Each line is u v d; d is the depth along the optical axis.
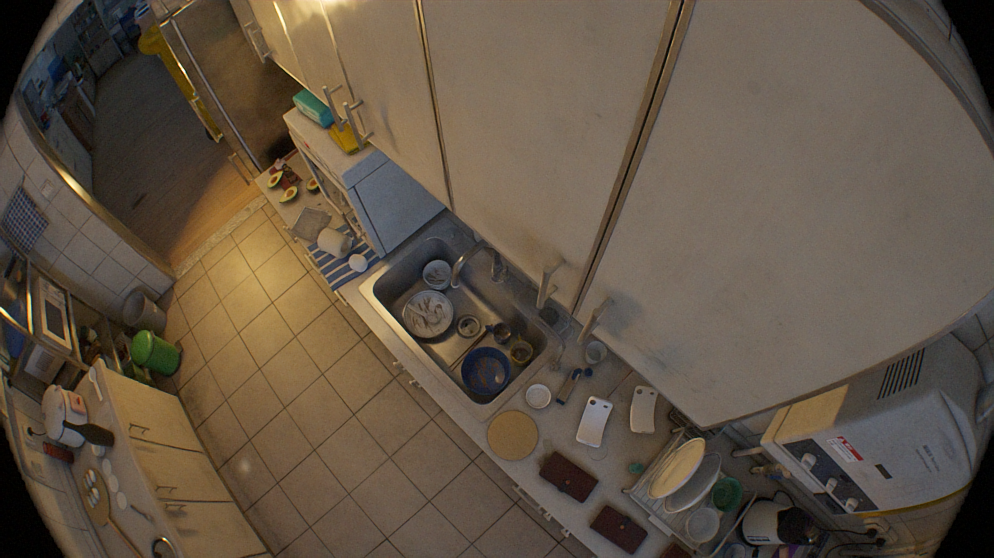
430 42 0.473
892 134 0.162
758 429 1.065
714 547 1.034
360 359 2.169
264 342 2.208
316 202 1.667
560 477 1.163
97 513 0.968
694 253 0.387
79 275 1.665
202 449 1.796
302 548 1.689
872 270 0.228
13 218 0.983
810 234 0.262
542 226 0.594
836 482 0.638
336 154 1.124
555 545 1.727
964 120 0.103
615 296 0.568
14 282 1.017
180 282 2.396
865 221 0.214
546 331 1.362
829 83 0.181
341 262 1.529
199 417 1.983
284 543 1.693
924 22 0.147
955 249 0.151
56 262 1.461
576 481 1.155
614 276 0.536
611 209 0.445
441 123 0.607
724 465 1.165
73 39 3.220
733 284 0.369
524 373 1.332
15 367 0.858
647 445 1.214
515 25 0.353
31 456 0.730
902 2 0.150
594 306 0.640
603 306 0.576
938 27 0.181
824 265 0.266
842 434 0.565
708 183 0.317
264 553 1.541
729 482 1.081
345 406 2.050
